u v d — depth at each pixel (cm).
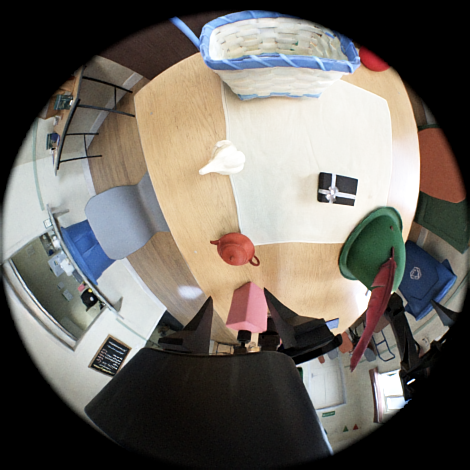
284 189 20.1
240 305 28.5
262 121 14.3
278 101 11.5
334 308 35.5
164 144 18.6
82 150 66.1
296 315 9.1
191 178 22.1
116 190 42.4
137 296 184.2
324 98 8.7
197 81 10.2
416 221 44.2
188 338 7.9
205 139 17.6
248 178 20.3
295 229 23.5
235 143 17.3
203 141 17.8
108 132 63.5
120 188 44.2
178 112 14.5
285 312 9.8
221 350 288.4
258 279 32.9
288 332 8.1
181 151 19.3
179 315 253.5
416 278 36.1
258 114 13.7
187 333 8.6
